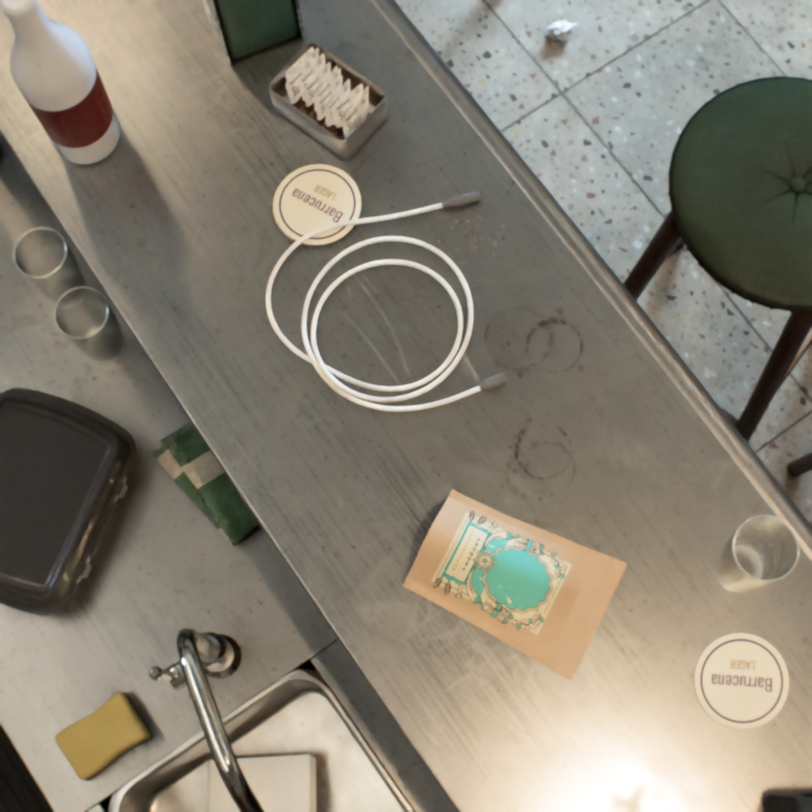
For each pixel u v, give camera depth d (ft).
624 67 8.858
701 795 4.203
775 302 5.827
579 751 4.249
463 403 4.569
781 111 6.020
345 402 4.577
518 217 4.750
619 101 8.790
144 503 5.099
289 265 4.716
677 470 4.492
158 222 4.771
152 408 5.200
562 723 4.274
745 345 8.317
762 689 4.280
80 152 4.724
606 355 4.605
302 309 4.671
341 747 5.338
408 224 4.750
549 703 4.292
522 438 4.532
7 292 5.343
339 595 4.400
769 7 8.969
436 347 4.624
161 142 4.857
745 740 4.246
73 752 4.737
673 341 8.333
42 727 4.875
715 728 4.259
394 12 4.981
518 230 4.736
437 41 8.935
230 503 5.016
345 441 4.540
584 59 8.879
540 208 4.754
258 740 5.351
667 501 4.464
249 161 4.829
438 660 4.336
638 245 8.510
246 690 4.901
